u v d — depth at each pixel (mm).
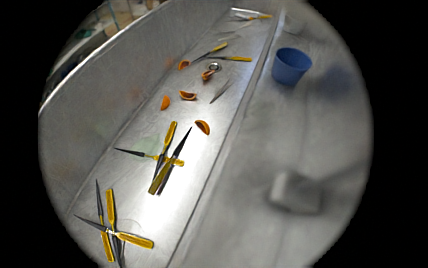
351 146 105
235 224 163
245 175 190
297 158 198
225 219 166
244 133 219
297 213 148
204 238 157
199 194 398
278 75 256
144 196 398
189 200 392
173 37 589
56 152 319
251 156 202
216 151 456
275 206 171
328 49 205
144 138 485
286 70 236
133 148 467
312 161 161
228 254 149
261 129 222
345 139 116
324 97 183
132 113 525
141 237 349
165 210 381
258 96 253
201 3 674
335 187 107
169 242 344
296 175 129
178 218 371
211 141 473
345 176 74
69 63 1272
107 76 395
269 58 304
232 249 151
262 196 177
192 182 414
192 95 540
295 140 211
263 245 151
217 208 172
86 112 371
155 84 587
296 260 110
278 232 157
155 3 2014
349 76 131
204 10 720
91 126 396
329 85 177
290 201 120
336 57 171
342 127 125
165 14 504
